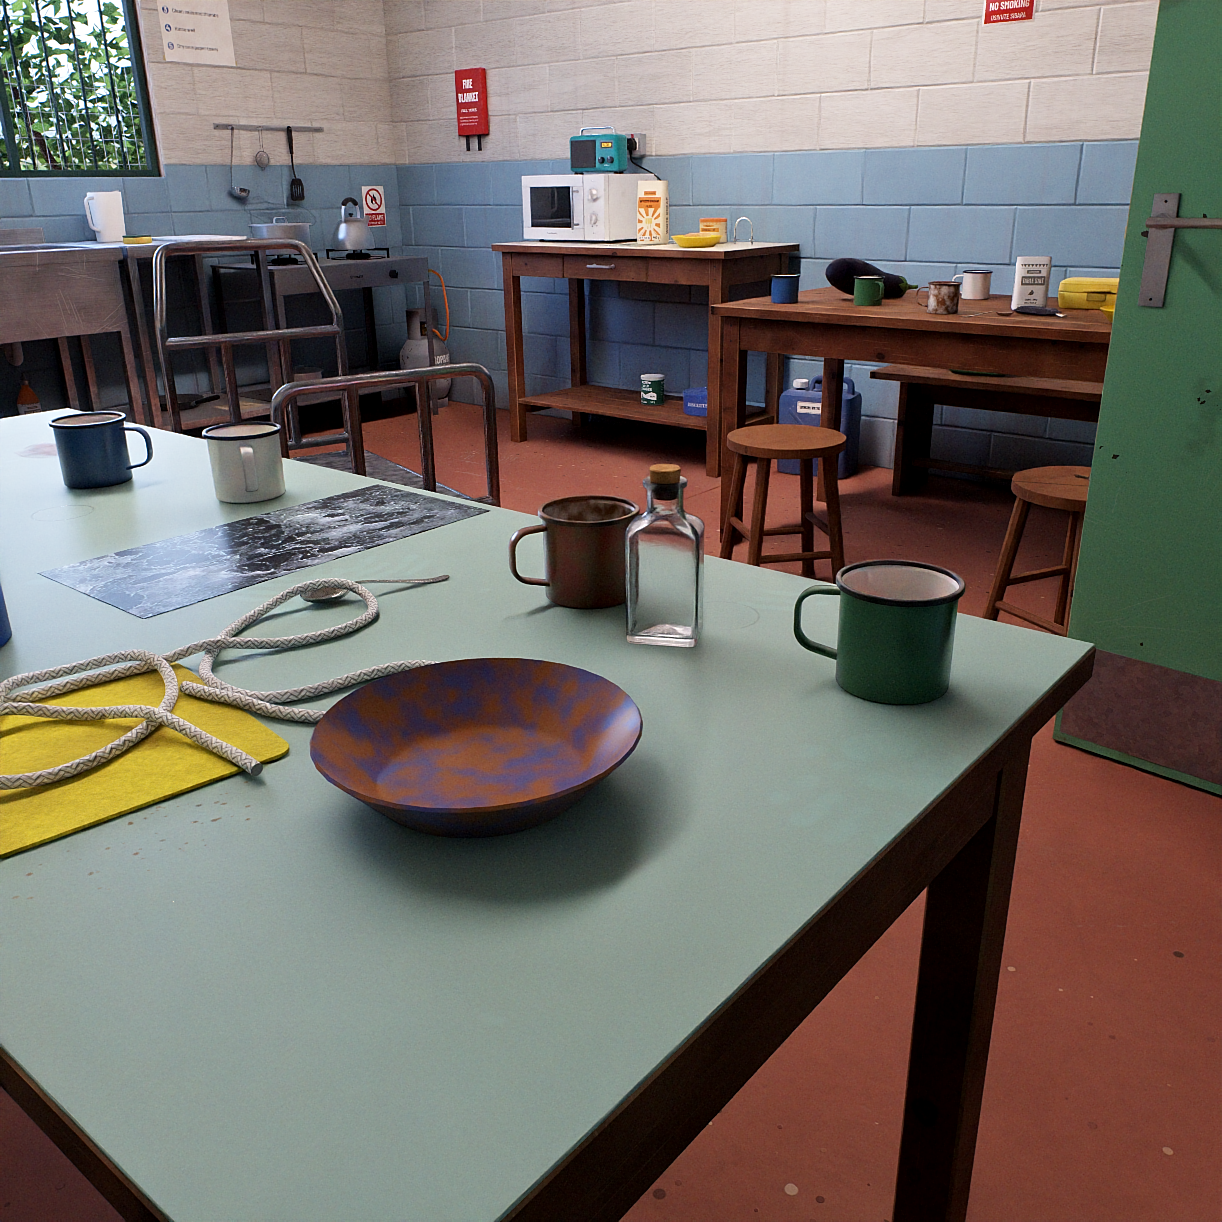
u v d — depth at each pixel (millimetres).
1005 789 866
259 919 556
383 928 548
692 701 783
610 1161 444
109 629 927
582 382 5250
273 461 1297
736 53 4357
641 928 545
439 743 721
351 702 707
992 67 3775
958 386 3785
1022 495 2454
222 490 1291
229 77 4959
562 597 956
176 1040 478
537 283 5361
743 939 536
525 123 5125
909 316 2958
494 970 518
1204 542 1965
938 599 740
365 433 5250
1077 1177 1291
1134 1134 1348
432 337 5514
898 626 748
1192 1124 1361
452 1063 463
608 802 657
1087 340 2657
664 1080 465
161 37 4690
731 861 598
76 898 575
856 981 1612
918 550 3476
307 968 521
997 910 926
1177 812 2026
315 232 5473
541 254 4609
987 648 863
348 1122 435
